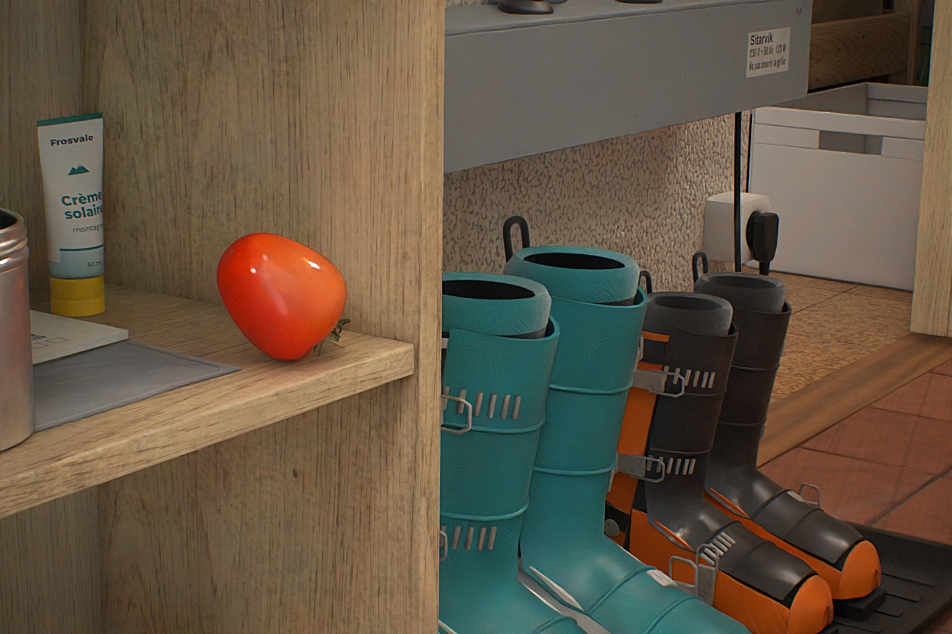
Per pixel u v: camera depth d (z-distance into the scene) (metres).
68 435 0.827
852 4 3.595
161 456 0.844
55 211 1.028
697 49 1.523
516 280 1.310
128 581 1.177
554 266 1.422
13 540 1.125
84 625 1.188
